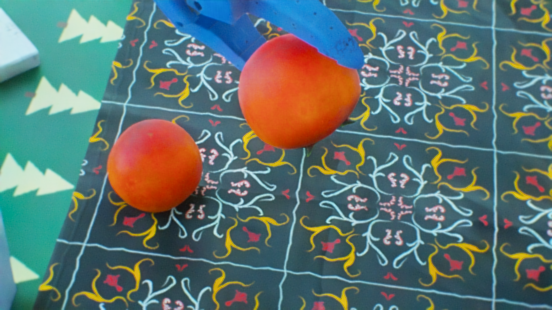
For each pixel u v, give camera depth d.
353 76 0.551
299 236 0.733
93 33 0.847
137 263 0.715
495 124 0.803
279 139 0.547
